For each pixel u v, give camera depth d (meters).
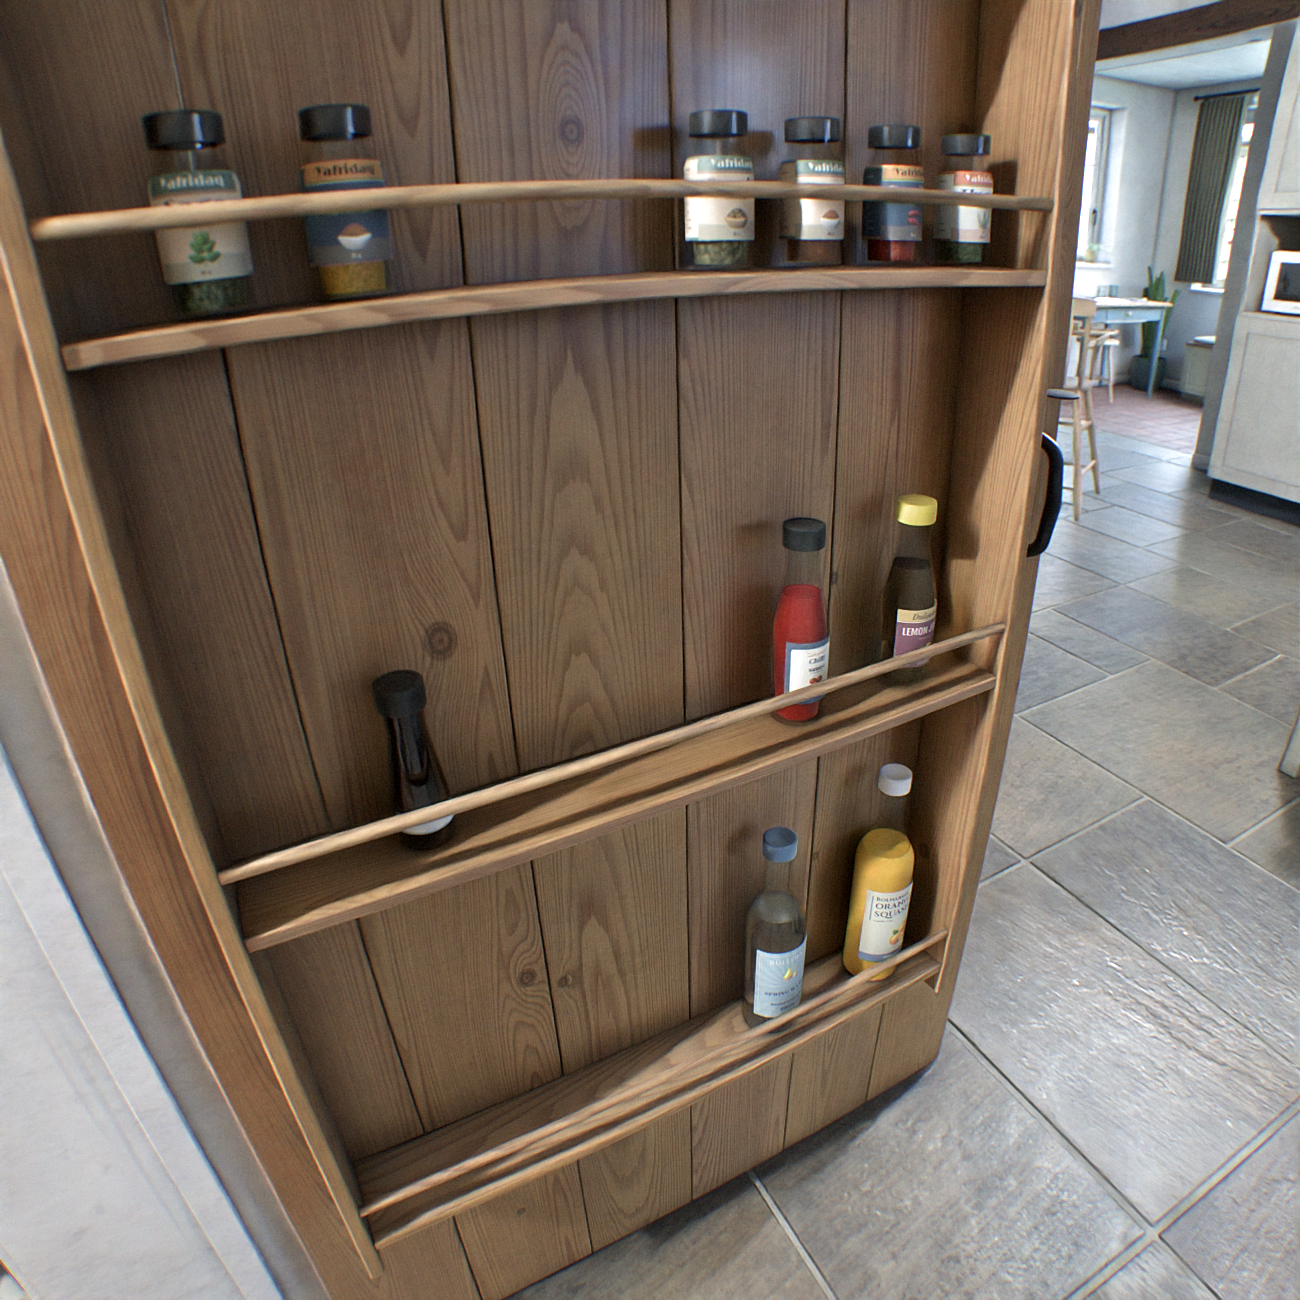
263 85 0.408
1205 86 5.706
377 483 0.525
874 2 0.554
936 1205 1.036
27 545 0.436
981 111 0.623
